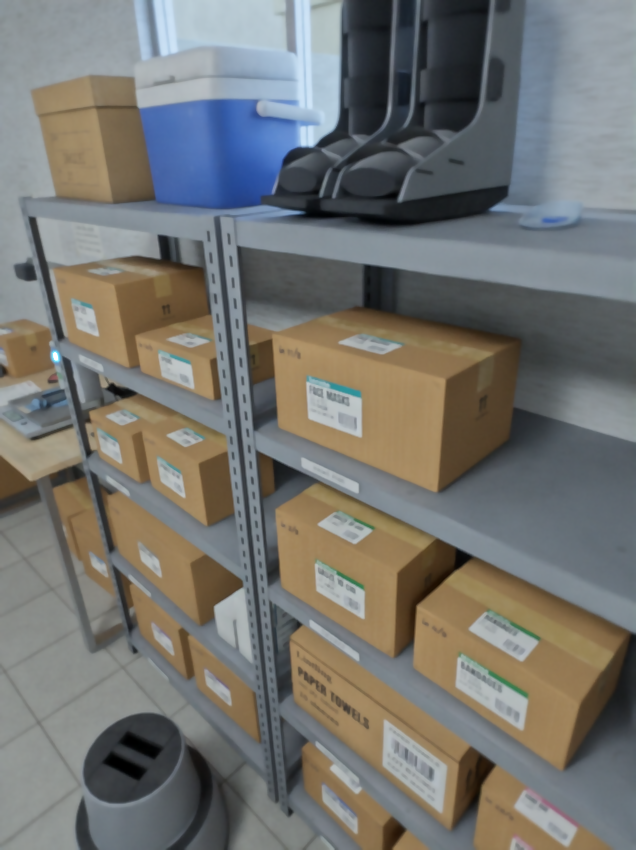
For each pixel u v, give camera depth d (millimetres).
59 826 1744
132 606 2566
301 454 1077
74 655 2333
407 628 1149
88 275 1533
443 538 893
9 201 2832
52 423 2143
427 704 1067
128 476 1811
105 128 1288
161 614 2041
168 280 1524
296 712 1499
